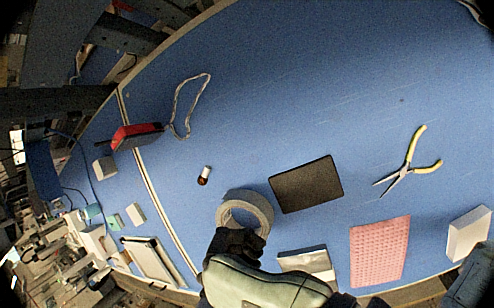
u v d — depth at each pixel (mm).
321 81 251
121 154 447
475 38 124
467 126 173
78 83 540
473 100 157
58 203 963
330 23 221
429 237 235
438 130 199
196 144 349
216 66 297
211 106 319
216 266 141
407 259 260
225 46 283
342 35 220
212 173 354
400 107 217
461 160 188
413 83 200
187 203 398
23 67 125
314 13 224
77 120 398
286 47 253
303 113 272
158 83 346
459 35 139
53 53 153
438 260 232
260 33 259
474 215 175
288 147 293
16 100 208
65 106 343
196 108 330
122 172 466
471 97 158
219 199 364
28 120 237
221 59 291
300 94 266
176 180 392
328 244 311
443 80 176
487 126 152
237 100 301
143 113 380
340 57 231
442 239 224
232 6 259
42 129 285
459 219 198
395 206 252
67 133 428
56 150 473
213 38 285
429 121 203
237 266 139
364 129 246
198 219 400
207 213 385
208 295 148
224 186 352
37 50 124
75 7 117
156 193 429
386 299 1212
